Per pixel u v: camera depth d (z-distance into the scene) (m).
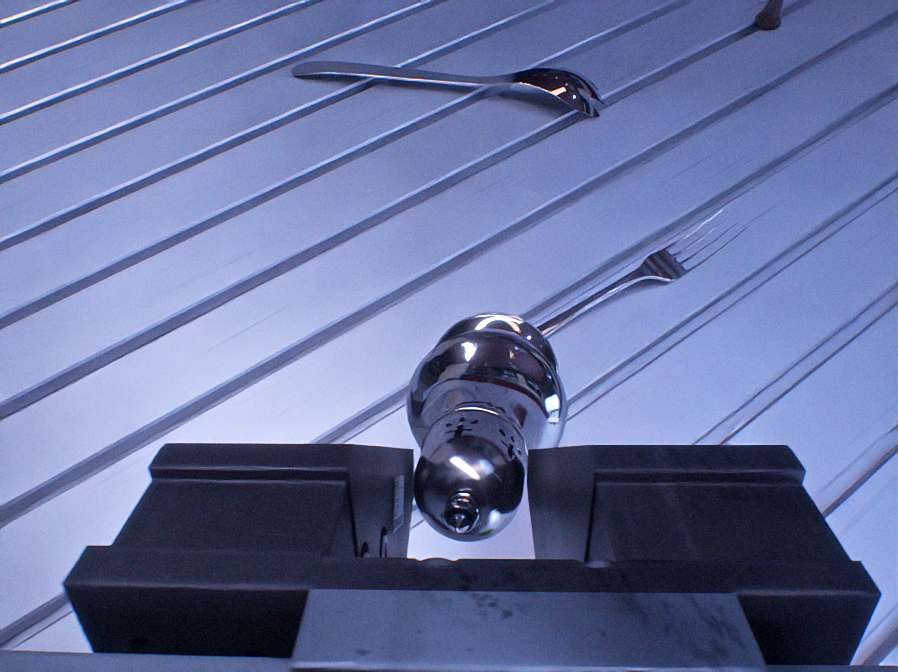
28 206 0.410
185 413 0.347
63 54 0.487
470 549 0.307
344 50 0.494
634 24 0.526
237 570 0.064
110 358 0.365
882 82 0.487
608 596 0.060
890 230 0.412
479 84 0.462
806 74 0.489
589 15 0.522
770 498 0.076
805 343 0.368
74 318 0.368
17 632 0.293
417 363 0.357
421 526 0.312
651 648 0.056
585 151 0.443
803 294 0.385
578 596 0.060
